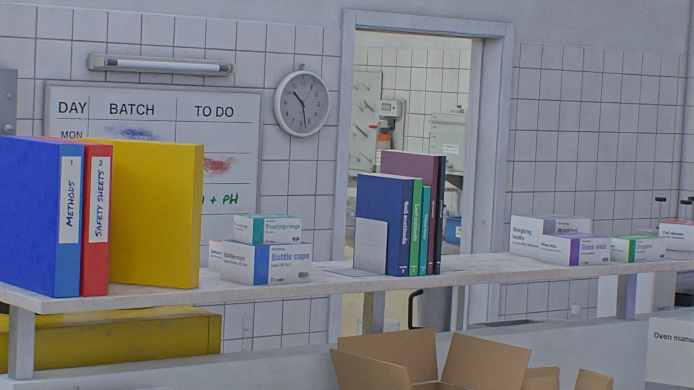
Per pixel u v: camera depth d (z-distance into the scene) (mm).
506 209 7141
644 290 4919
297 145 6308
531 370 3874
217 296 3245
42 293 3055
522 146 7170
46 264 3039
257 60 6136
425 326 4217
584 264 4026
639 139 7713
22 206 3123
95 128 5674
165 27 5842
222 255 3416
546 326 4151
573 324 4210
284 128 6220
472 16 6893
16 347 3106
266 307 6284
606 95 7520
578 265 4012
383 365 3358
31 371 3132
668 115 7844
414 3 6660
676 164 7924
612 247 4172
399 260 3598
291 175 6302
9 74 5344
